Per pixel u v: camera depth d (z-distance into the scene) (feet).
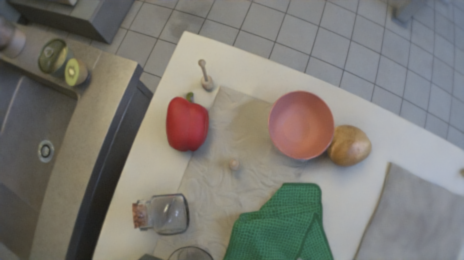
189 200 1.654
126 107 1.829
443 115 4.541
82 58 1.770
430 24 4.879
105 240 1.630
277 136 1.638
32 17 4.865
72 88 1.737
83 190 1.622
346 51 4.808
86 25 4.299
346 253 1.566
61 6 4.103
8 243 1.630
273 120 1.626
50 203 1.613
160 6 5.079
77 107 1.713
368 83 4.696
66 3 4.001
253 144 1.696
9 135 2.708
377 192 1.622
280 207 1.580
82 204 1.631
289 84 1.755
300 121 1.678
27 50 1.812
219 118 1.729
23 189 2.597
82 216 1.673
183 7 5.054
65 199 1.616
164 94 1.772
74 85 1.740
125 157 2.115
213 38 4.920
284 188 1.616
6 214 2.038
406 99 4.623
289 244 1.545
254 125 1.714
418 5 4.144
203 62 1.417
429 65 4.721
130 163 1.708
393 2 4.977
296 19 4.938
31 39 1.827
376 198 1.616
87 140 1.674
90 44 5.010
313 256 1.536
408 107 4.596
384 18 4.912
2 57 1.820
